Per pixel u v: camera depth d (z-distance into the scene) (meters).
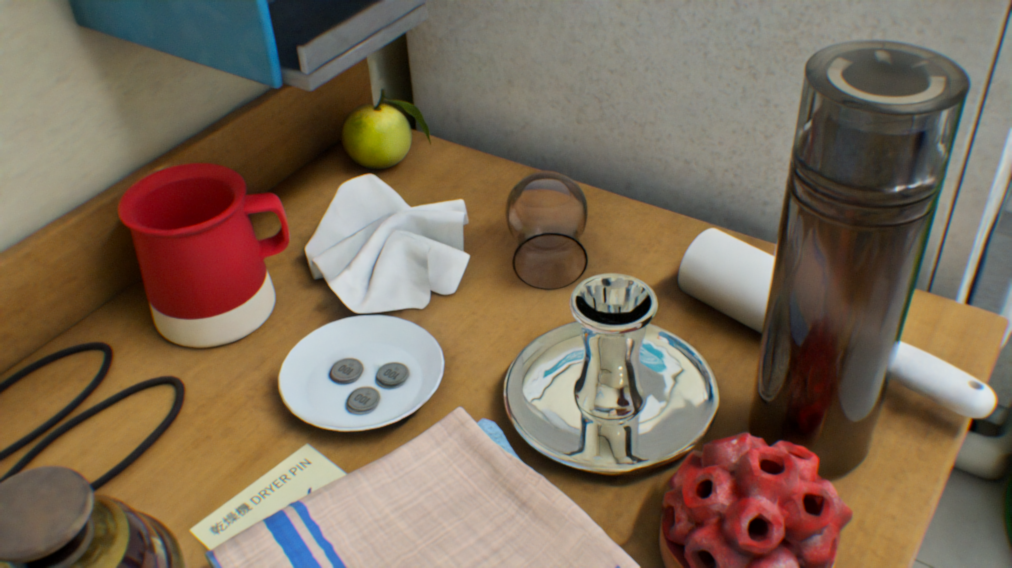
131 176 0.765
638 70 0.811
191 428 0.668
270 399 0.686
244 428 0.666
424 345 0.704
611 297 0.633
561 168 0.917
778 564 0.515
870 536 0.579
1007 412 1.627
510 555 0.554
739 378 0.682
